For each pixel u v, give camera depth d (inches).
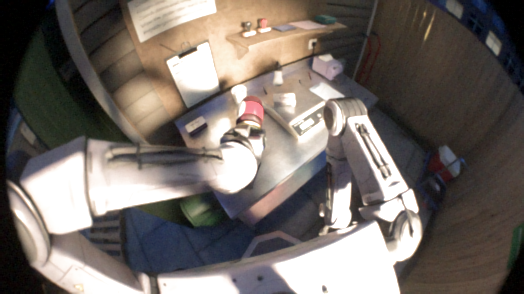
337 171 16.71
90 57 11.65
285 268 6.68
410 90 64.07
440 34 31.74
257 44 24.01
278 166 29.17
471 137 39.70
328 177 18.58
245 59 33.98
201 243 51.75
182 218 48.78
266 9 26.66
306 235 54.02
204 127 33.52
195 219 40.71
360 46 64.00
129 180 4.30
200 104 36.50
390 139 76.58
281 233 47.09
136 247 47.20
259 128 18.07
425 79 52.90
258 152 14.46
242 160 10.73
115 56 15.53
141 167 4.79
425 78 52.61
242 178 10.19
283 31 27.29
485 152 28.02
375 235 7.25
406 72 60.46
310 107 33.15
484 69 18.53
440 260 26.28
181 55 23.15
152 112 28.80
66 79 10.33
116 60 16.13
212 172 8.14
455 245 23.86
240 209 25.14
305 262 6.81
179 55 22.89
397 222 8.43
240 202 25.75
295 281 6.30
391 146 74.14
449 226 33.57
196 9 18.95
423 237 46.21
